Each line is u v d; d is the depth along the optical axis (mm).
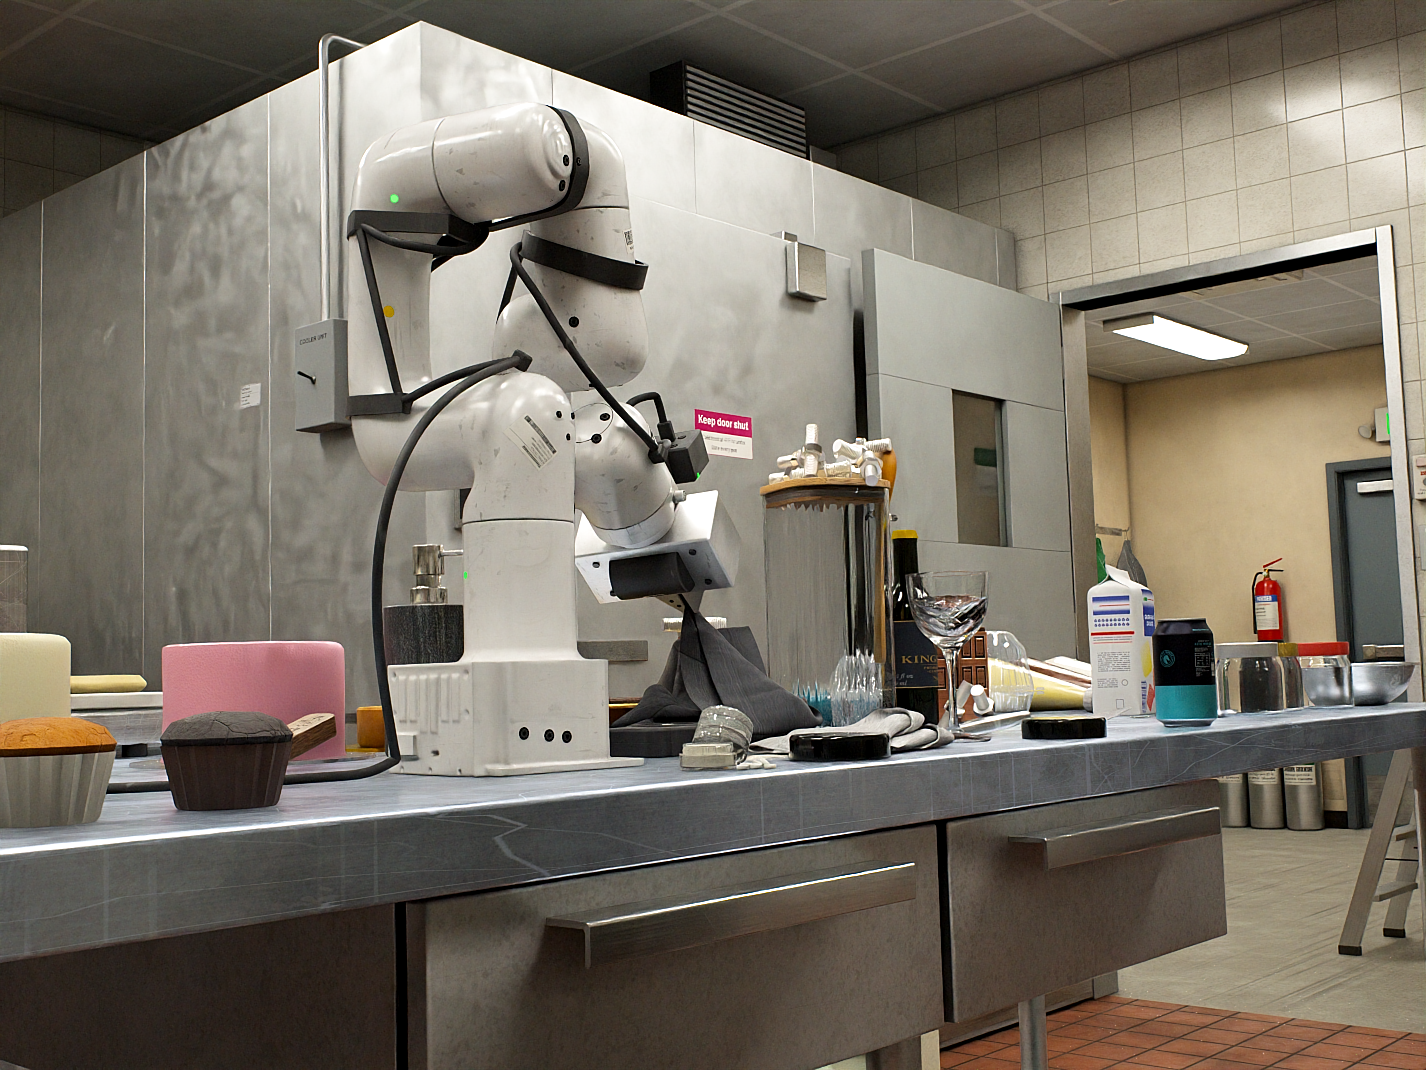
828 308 4029
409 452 1006
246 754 816
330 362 3265
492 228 1213
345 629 3287
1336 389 9238
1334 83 4288
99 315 4058
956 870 1155
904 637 1537
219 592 3616
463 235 1184
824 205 4196
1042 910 1239
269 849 728
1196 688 1531
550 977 858
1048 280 4844
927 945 1121
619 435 1224
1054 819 1264
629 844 899
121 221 4005
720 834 956
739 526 3701
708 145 3862
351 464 3301
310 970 865
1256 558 9507
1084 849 1228
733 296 3753
